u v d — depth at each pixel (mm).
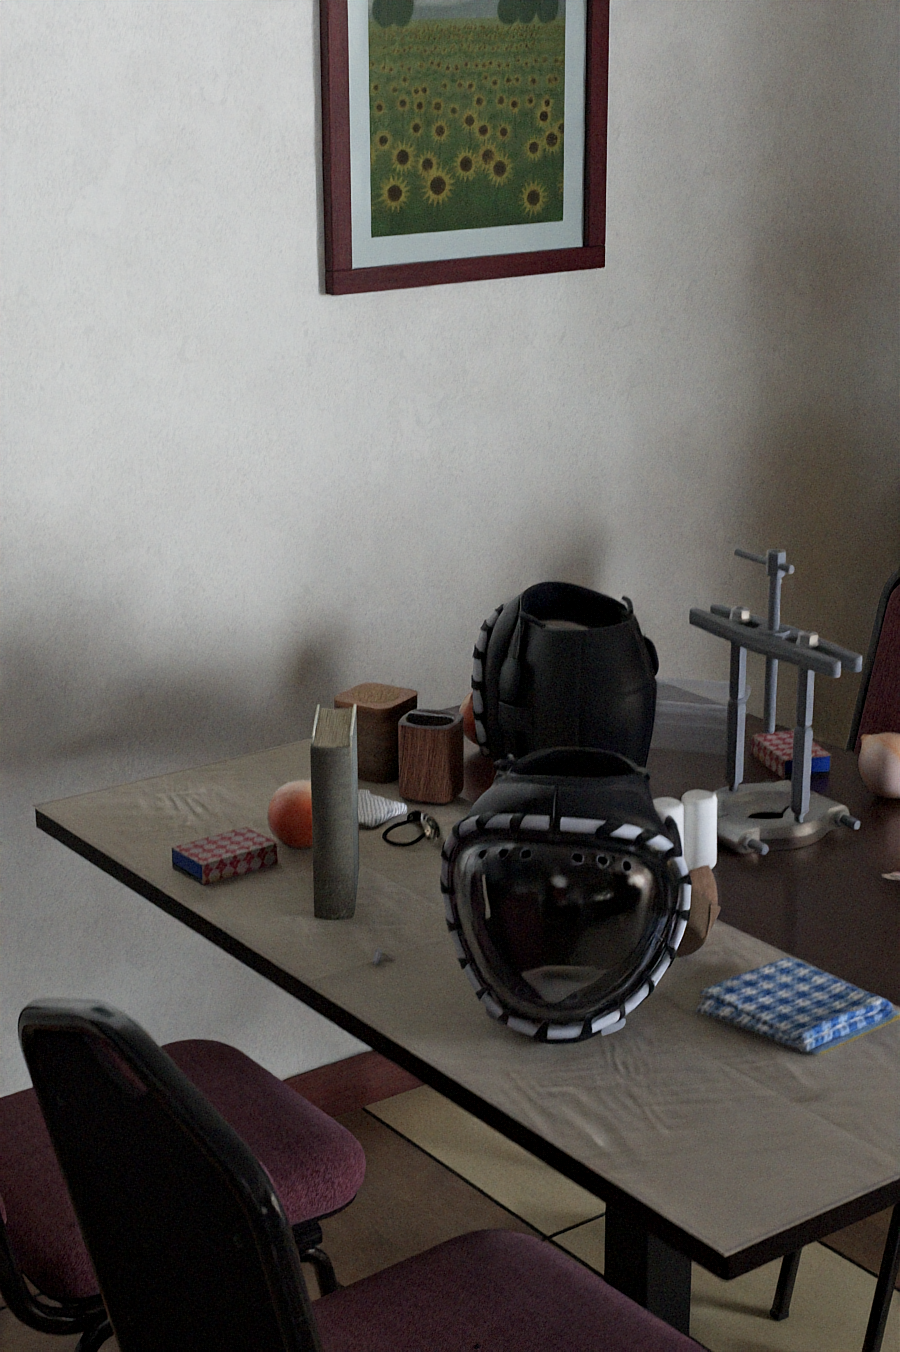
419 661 3386
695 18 3398
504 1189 3286
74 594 3000
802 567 3841
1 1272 2221
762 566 3781
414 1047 2106
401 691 2818
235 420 3084
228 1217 1699
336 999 2205
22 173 2807
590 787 2051
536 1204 3246
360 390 3197
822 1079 2043
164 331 2983
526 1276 2226
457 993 2217
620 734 2598
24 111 2788
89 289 2902
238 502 3120
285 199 3045
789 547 3809
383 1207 3240
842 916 2394
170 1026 3275
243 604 3168
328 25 2993
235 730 3213
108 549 3014
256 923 2381
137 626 3072
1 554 2920
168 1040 3279
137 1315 2004
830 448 3810
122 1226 1928
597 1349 2106
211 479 3085
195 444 3055
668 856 2056
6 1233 2214
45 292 2866
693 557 3678
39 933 3100
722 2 3422
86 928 3144
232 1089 2599
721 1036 2126
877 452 3883
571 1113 1984
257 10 2948
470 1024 2152
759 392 3675
